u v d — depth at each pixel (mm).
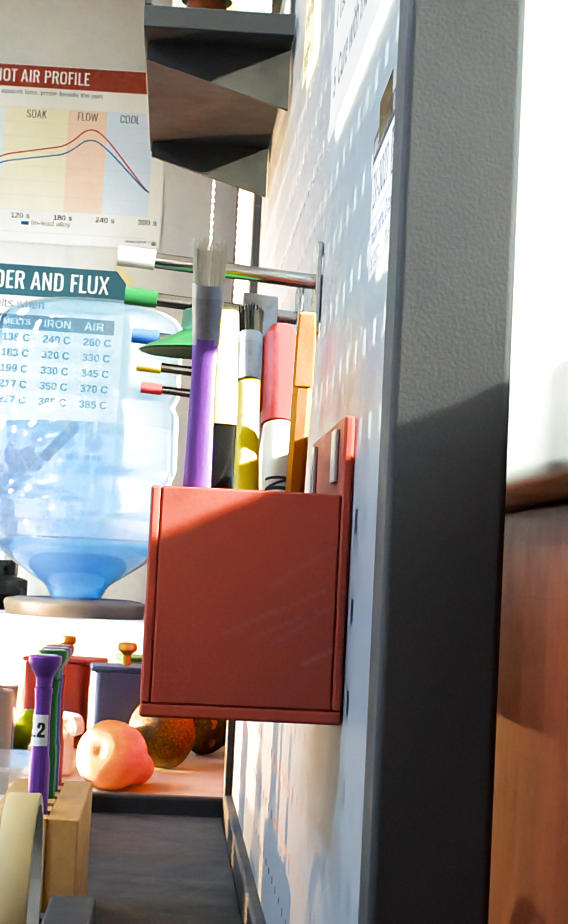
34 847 721
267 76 1016
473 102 405
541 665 528
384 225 472
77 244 4375
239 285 3988
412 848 394
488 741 396
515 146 405
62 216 4378
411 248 402
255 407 586
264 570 533
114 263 4380
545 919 505
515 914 547
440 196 403
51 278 4368
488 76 406
